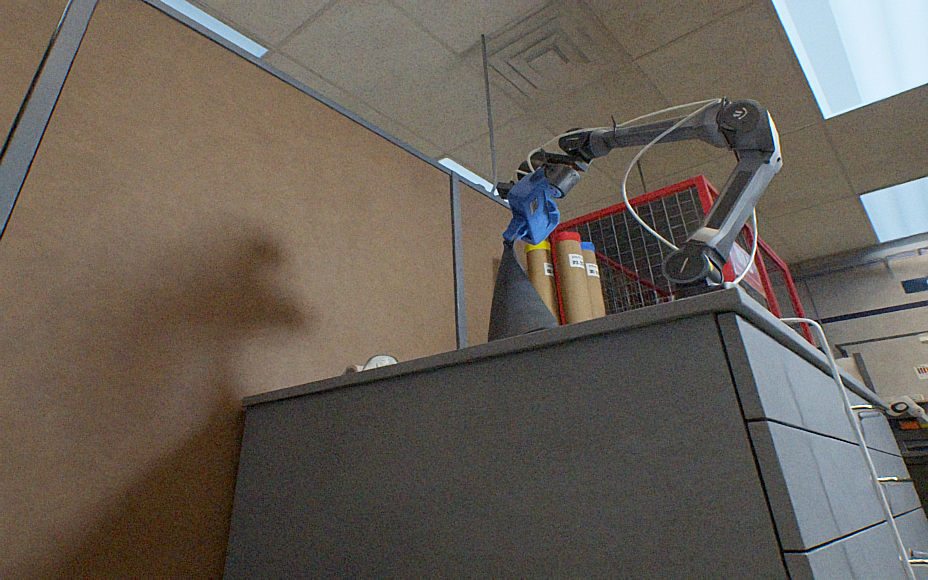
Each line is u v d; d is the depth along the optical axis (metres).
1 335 0.836
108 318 0.956
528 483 0.640
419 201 1.751
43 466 0.820
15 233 0.896
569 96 3.093
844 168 3.868
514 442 0.671
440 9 2.518
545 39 2.668
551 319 0.898
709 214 0.808
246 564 0.907
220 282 1.138
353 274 1.426
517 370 0.704
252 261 1.212
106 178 1.036
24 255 0.894
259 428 1.018
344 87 2.977
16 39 1.001
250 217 1.249
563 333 0.666
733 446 0.521
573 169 1.001
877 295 4.978
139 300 1.005
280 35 2.634
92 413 0.889
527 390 0.685
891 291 4.923
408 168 1.768
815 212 4.485
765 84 3.045
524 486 0.642
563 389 0.654
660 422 0.571
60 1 1.089
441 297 1.666
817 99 3.164
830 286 5.237
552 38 2.672
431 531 0.701
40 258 0.910
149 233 1.062
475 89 3.019
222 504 0.990
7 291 0.861
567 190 1.006
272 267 1.246
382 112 3.173
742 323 0.571
